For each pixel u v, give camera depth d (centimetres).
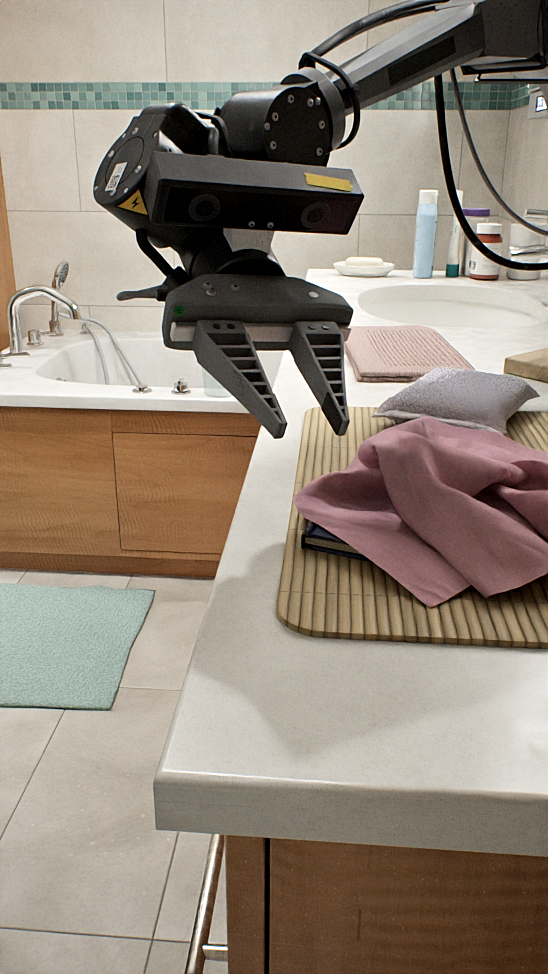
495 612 42.6
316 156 52.5
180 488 210.1
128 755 157.0
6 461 211.4
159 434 204.8
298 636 41.1
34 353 242.6
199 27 237.9
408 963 36.4
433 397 69.9
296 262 261.7
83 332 268.2
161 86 244.9
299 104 50.5
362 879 34.7
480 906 34.7
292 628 41.5
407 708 35.8
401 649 40.0
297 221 47.2
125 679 179.7
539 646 40.1
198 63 241.6
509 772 32.1
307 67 53.3
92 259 266.7
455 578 44.5
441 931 35.5
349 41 236.1
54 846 136.3
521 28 59.6
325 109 52.6
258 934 36.8
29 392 202.9
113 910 124.8
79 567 225.8
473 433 66.2
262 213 46.0
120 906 125.5
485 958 35.9
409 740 33.8
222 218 45.6
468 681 37.6
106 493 212.6
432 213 156.2
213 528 213.8
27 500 215.4
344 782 31.6
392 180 249.8
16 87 248.3
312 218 47.1
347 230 48.9
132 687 177.1
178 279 50.5
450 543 45.6
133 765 154.4
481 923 35.1
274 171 45.7
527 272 158.3
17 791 148.0
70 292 271.6
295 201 45.9
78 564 225.5
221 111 53.0
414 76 56.9
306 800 31.7
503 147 243.6
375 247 257.9
